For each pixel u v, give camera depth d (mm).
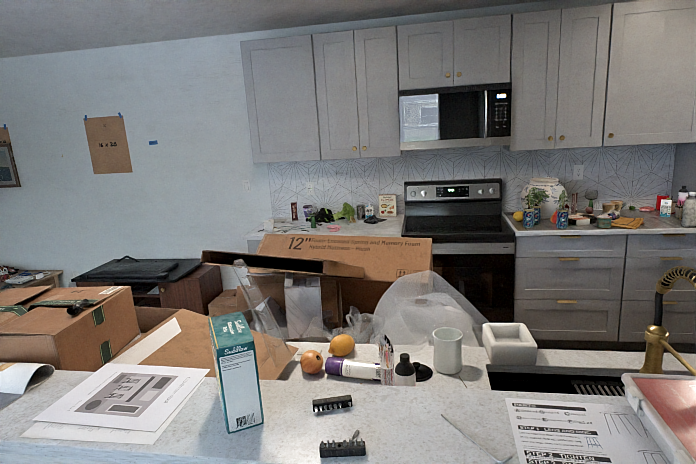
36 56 4002
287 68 3324
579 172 3437
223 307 3835
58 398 976
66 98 4050
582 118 3058
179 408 912
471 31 3049
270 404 907
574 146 3103
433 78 3158
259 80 3382
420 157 3624
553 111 3073
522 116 3121
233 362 800
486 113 3028
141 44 3807
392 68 3190
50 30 3133
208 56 3732
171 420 876
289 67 3320
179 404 924
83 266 4461
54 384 1032
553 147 3128
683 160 3195
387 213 3662
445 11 3338
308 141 3430
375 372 1383
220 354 790
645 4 2831
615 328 3063
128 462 807
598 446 740
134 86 3909
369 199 3782
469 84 3126
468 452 746
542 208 3190
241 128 3832
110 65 3901
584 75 2993
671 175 3336
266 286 2684
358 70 3233
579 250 2986
